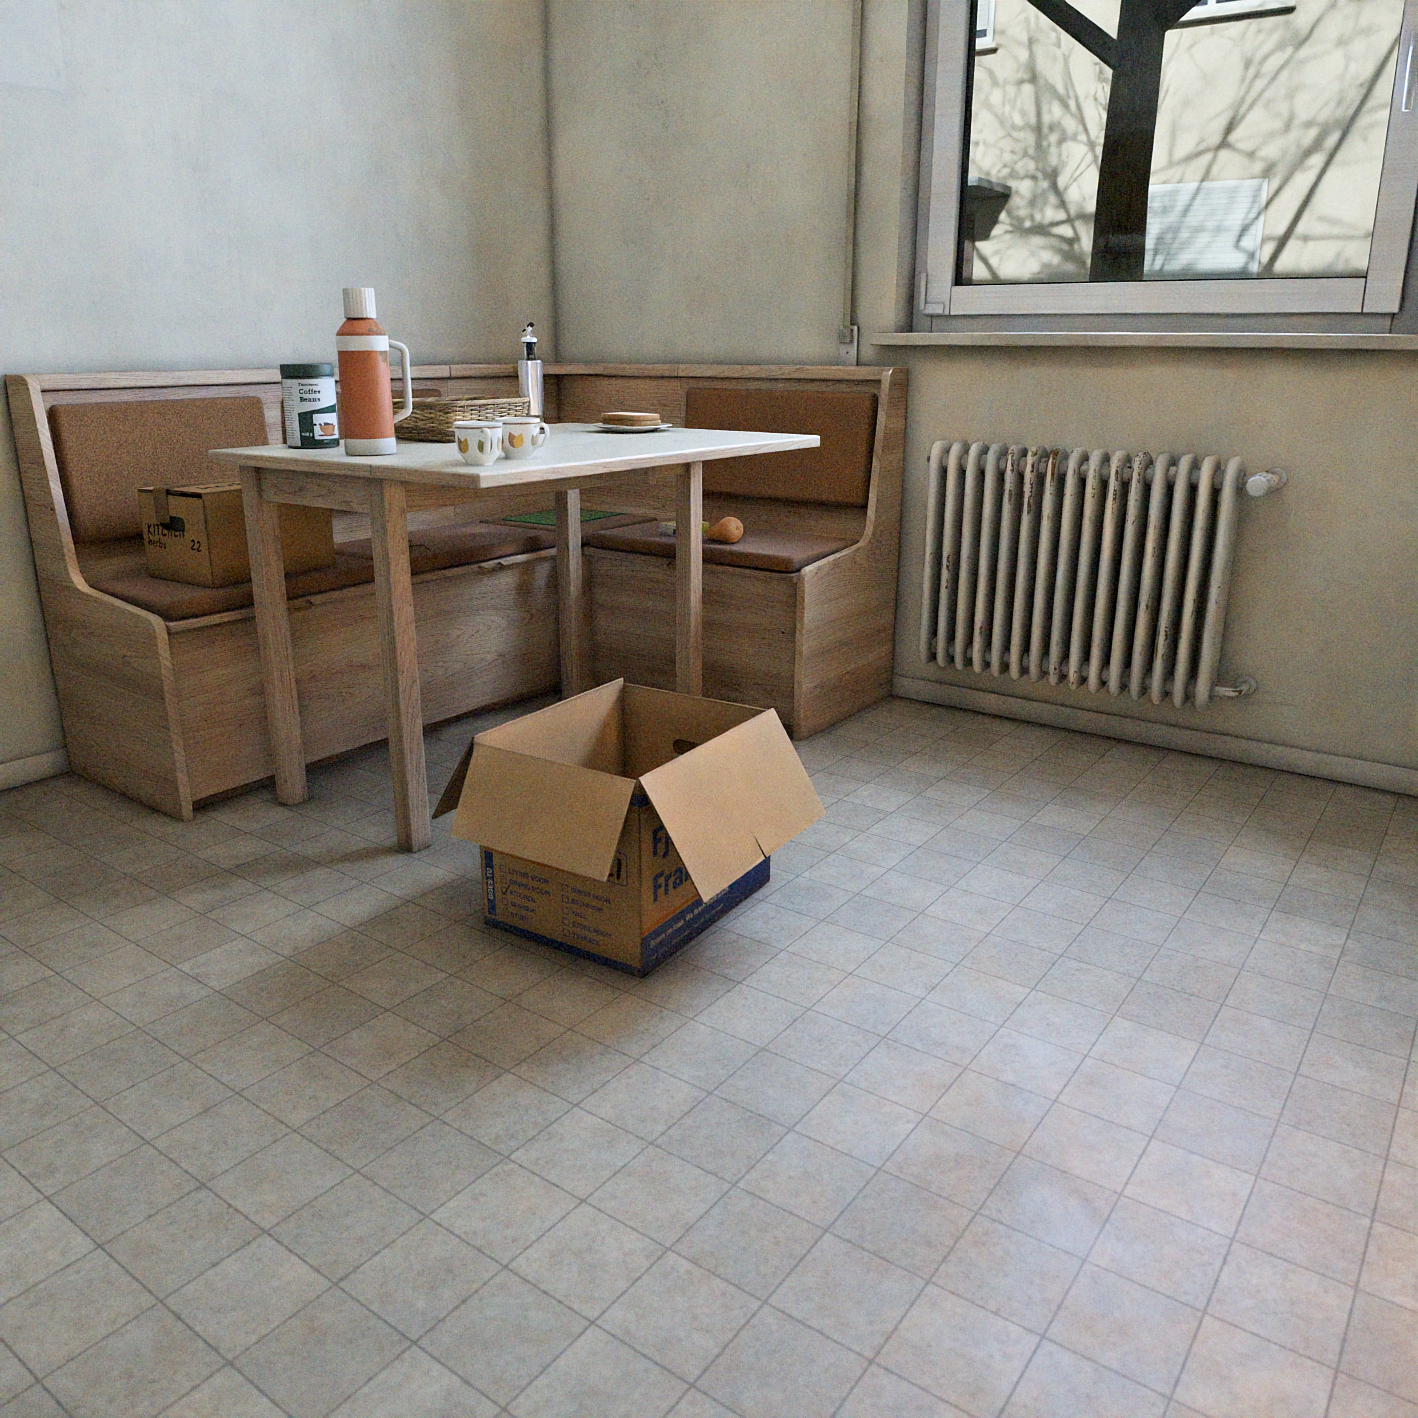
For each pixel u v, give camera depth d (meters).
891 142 2.843
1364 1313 1.136
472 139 3.236
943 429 2.949
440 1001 1.701
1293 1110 1.452
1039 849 2.227
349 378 2.021
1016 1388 1.059
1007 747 2.801
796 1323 1.133
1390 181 2.314
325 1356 1.090
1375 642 2.473
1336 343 2.328
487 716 3.028
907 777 2.603
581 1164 1.359
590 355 3.579
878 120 2.849
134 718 2.361
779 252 3.103
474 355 3.391
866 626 3.017
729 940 1.882
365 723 2.705
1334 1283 1.175
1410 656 2.439
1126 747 2.802
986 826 2.335
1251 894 2.039
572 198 3.472
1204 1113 1.448
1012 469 2.718
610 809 1.676
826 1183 1.329
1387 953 1.834
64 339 2.447
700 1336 1.118
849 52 2.849
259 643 2.344
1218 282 2.554
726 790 1.805
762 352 3.211
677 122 3.191
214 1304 1.149
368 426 2.045
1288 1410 1.030
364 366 2.014
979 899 2.023
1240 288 2.530
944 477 2.874
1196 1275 1.189
